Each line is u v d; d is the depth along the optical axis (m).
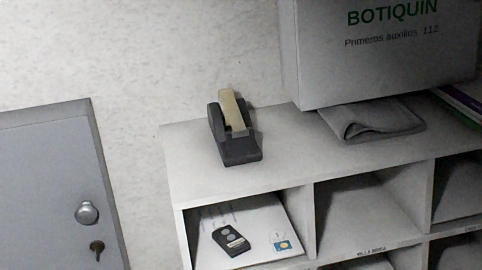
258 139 0.835
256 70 0.913
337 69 0.821
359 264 0.964
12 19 0.795
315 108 0.840
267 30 0.889
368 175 0.982
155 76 0.879
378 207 0.893
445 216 0.829
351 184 0.961
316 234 0.845
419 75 0.857
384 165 0.747
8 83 0.832
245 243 0.797
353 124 0.802
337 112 0.828
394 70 0.843
